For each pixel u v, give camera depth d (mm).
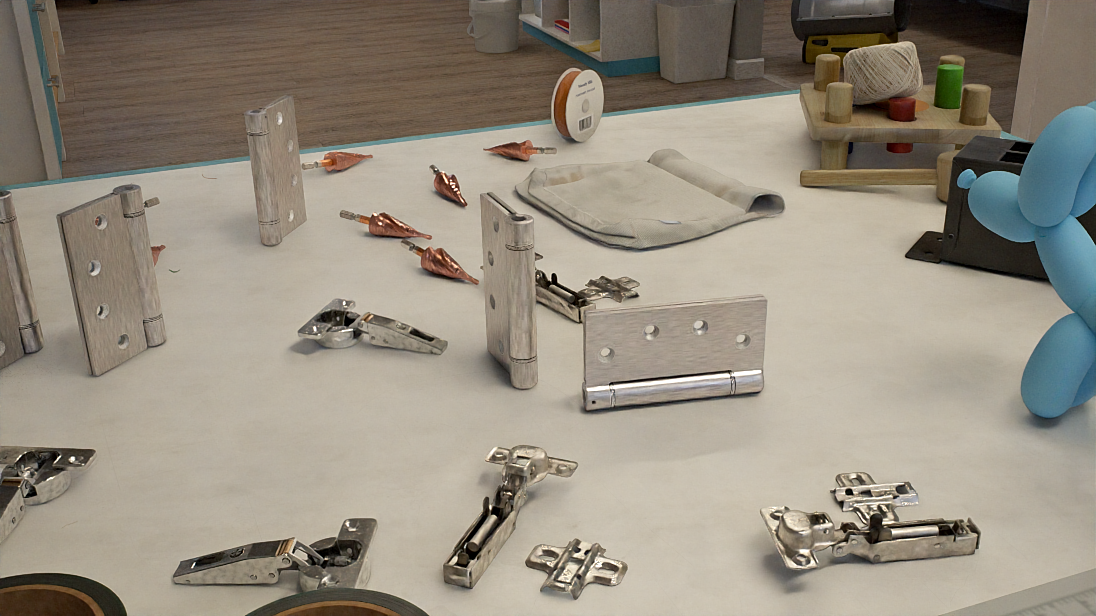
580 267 954
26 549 620
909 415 728
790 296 894
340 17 6697
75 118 4831
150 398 768
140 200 796
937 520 606
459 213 1076
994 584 578
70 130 4668
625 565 595
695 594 576
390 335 821
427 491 663
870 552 591
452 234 1027
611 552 608
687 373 742
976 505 639
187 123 4727
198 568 587
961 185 742
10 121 3727
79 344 843
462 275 926
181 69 5595
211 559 598
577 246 996
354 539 593
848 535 590
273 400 762
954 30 6044
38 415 751
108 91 5233
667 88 5082
